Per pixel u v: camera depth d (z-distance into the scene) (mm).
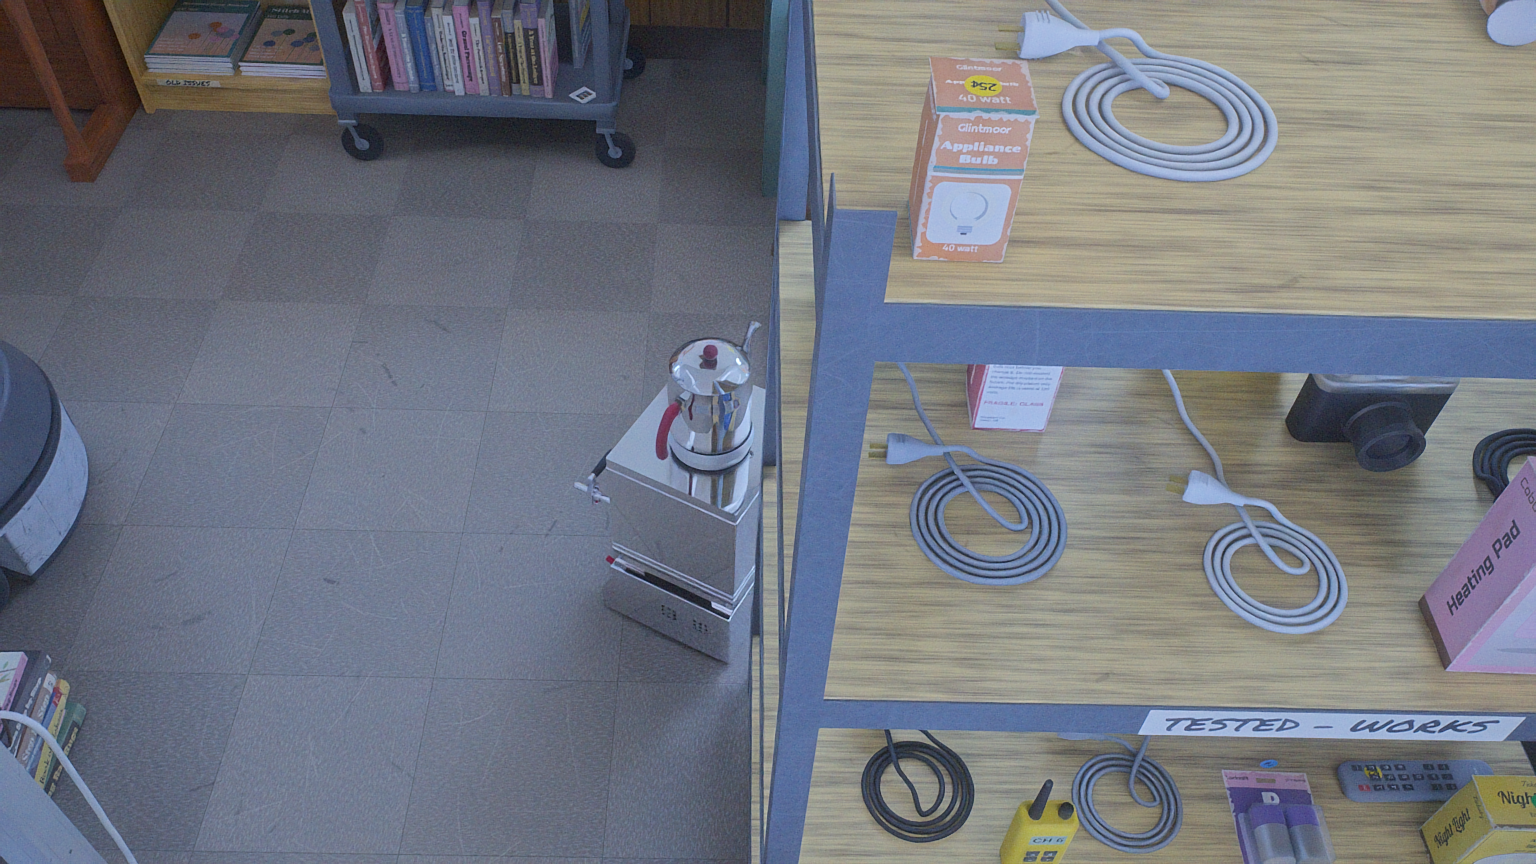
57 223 2815
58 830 1626
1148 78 790
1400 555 1092
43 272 2705
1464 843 1282
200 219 2844
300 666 2083
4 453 2018
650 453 1850
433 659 2102
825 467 762
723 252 2838
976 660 1003
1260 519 1113
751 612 2112
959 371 1223
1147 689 992
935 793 1376
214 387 2498
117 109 3017
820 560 834
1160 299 670
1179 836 1353
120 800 1915
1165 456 1159
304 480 2349
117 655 2084
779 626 1049
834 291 654
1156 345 684
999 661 1004
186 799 1921
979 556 1066
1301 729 1008
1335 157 765
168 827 1890
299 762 1969
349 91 2868
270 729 2005
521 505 2329
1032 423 1163
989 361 693
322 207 2890
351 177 2969
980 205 655
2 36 2944
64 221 2821
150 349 2562
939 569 1062
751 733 1881
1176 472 1146
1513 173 761
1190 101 800
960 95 624
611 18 3146
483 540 2272
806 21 884
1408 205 735
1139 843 1340
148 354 2552
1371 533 1107
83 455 2259
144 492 2315
